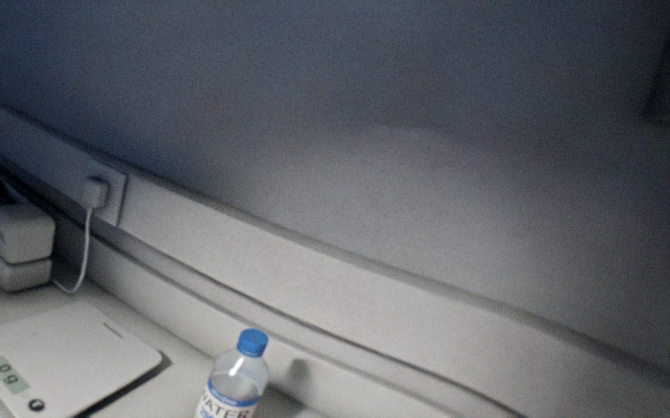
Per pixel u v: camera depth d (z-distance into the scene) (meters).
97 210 0.599
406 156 0.423
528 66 0.351
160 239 0.541
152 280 0.581
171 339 0.540
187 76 0.598
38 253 0.567
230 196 0.543
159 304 0.570
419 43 0.423
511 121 0.359
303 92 0.499
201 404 0.359
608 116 0.305
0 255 0.552
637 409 0.252
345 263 0.405
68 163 0.657
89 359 0.426
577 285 0.307
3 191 0.666
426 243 0.400
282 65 0.517
